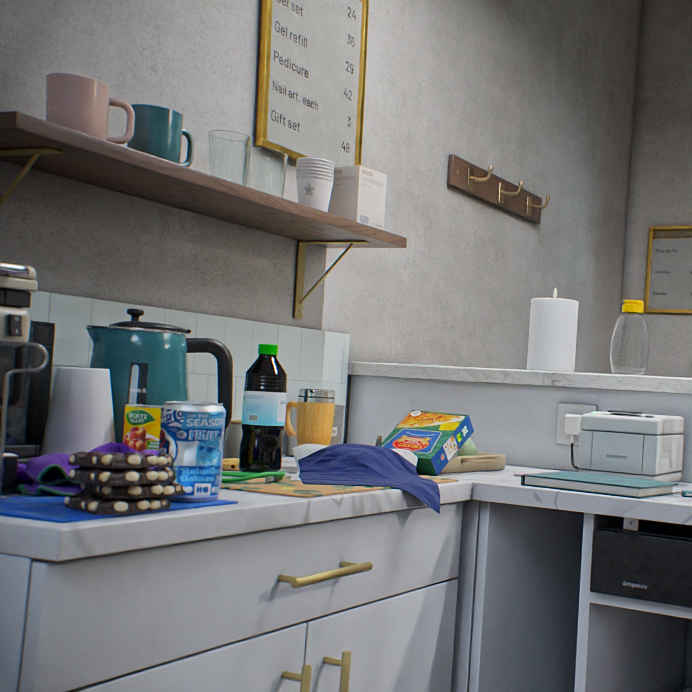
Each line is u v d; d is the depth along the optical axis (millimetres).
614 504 1564
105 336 1513
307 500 1280
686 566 1524
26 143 1381
